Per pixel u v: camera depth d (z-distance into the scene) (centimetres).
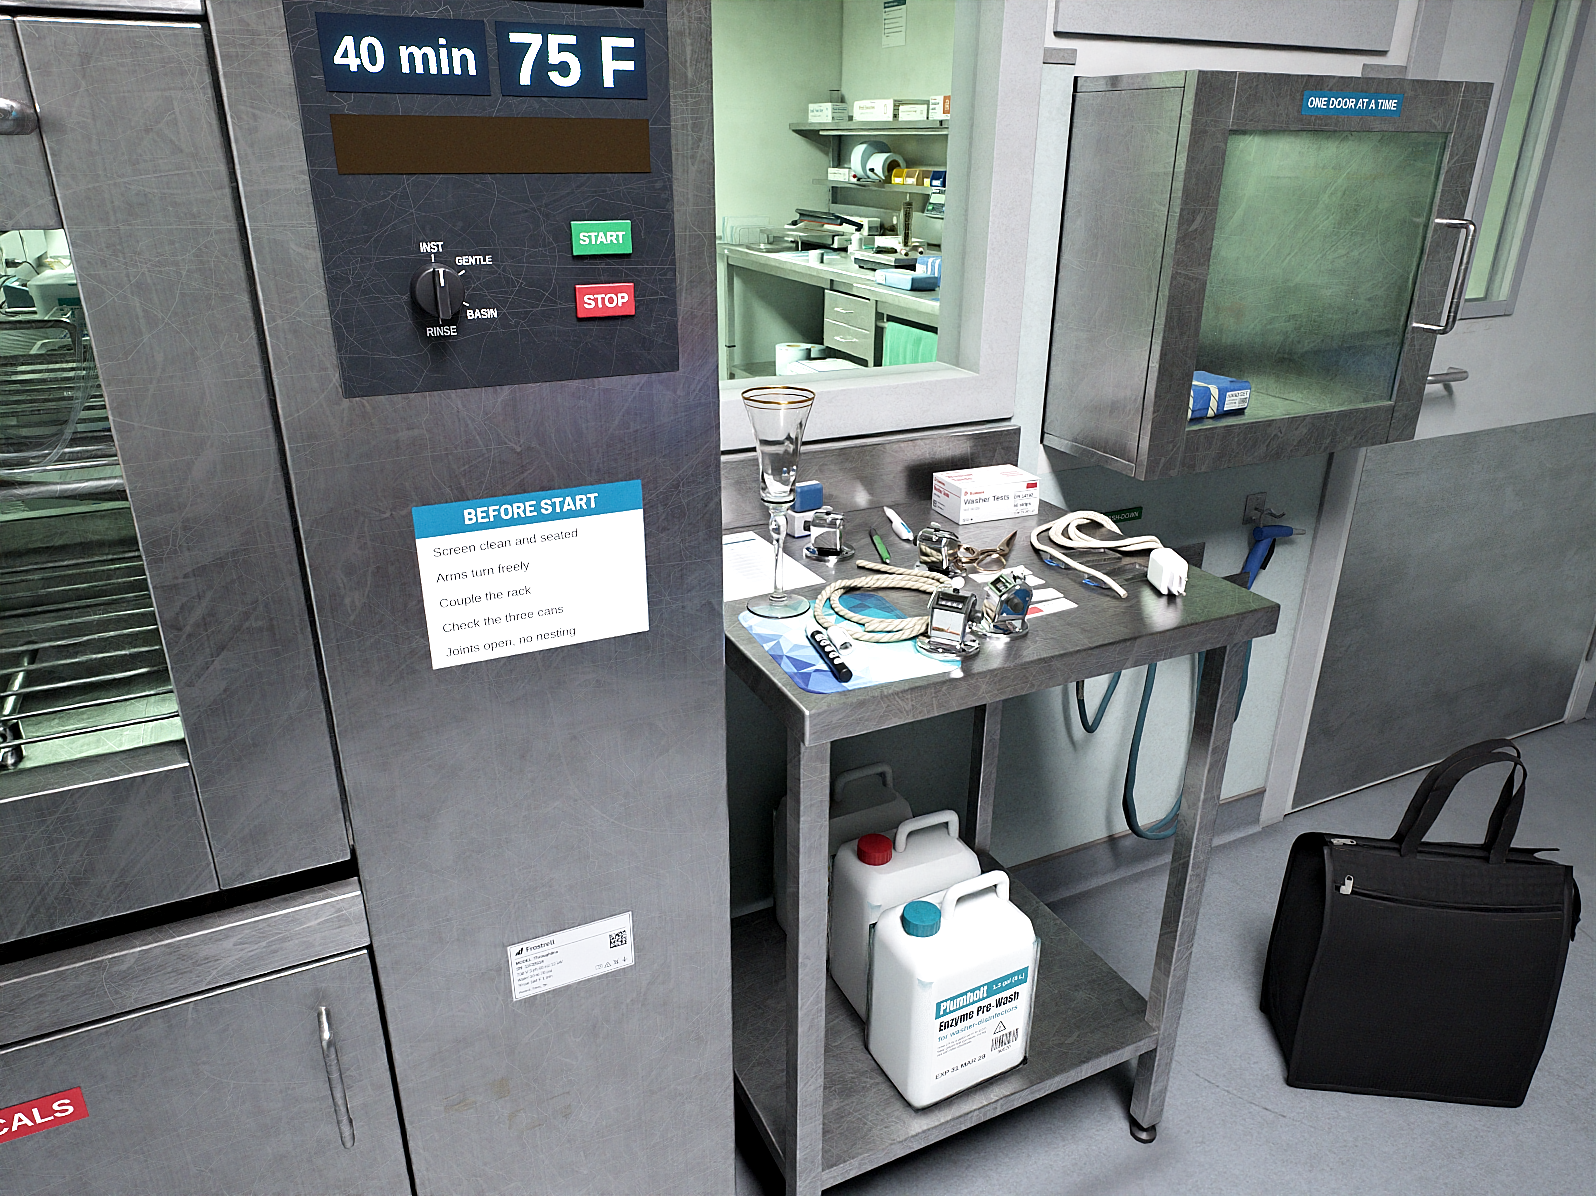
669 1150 131.8
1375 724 251.9
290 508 92.8
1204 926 214.8
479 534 95.1
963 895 144.0
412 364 87.6
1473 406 227.1
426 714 98.8
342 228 82.0
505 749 103.5
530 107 84.8
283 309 82.6
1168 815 222.1
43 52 71.3
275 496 86.9
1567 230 220.6
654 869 116.1
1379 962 166.5
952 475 162.7
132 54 73.4
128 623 154.9
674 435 99.9
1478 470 235.3
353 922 103.1
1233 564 212.7
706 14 88.4
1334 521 219.8
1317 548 220.4
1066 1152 166.4
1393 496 225.7
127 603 154.0
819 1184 137.0
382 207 82.7
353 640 93.6
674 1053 126.6
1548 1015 167.1
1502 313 219.9
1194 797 145.0
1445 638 252.2
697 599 107.0
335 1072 103.0
